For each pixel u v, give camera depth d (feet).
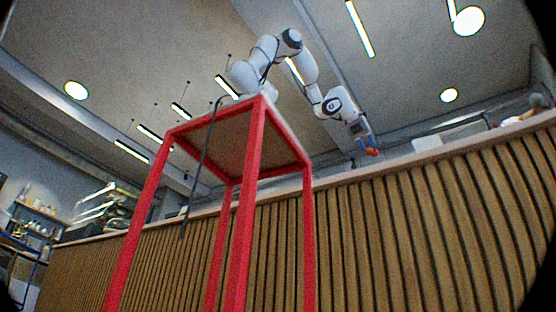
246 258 1.490
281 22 7.996
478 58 9.102
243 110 2.384
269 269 3.299
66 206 14.689
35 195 13.378
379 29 8.724
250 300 3.204
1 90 12.095
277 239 3.534
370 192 3.070
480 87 10.159
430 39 8.783
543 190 2.022
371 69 10.076
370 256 2.740
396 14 8.226
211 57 10.171
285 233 3.469
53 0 8.276
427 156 2.772
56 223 13.915
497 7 7.414
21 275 10.022
